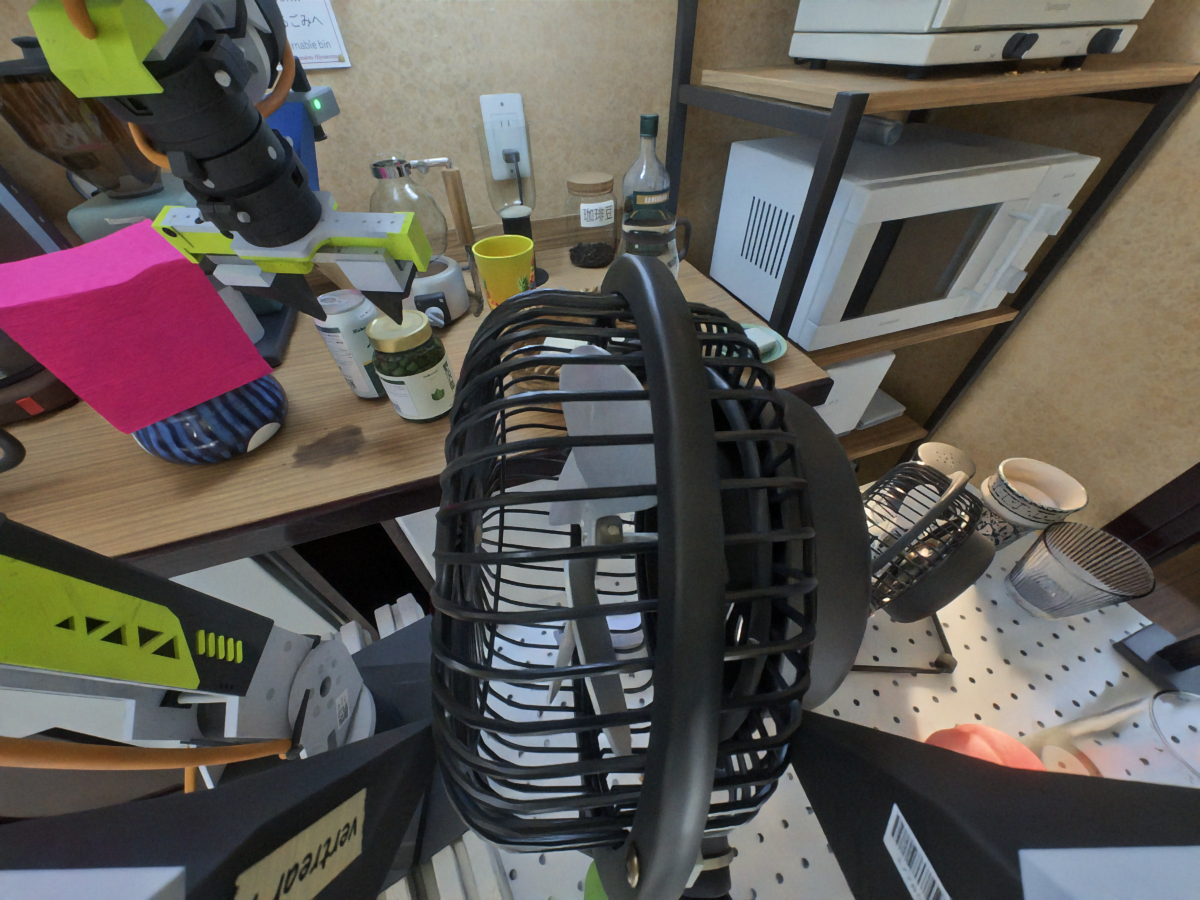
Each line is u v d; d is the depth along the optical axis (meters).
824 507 0.100
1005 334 0.873
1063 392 0.839
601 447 0.123
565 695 0.429
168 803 0.055
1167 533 0.746
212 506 0.423
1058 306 0.814
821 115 0.497
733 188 0.802
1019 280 0.729
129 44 0.183
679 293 0.081
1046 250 0.811
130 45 0.183
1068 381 0.828
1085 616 0.472
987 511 0.502
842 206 0.595
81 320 0.328
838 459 0.107
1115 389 0.769
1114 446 0.789
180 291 0.362
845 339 0.734
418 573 0.608
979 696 0.420
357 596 0.636
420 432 0.493
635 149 0.819
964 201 0.612
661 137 0.820
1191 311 0.666
